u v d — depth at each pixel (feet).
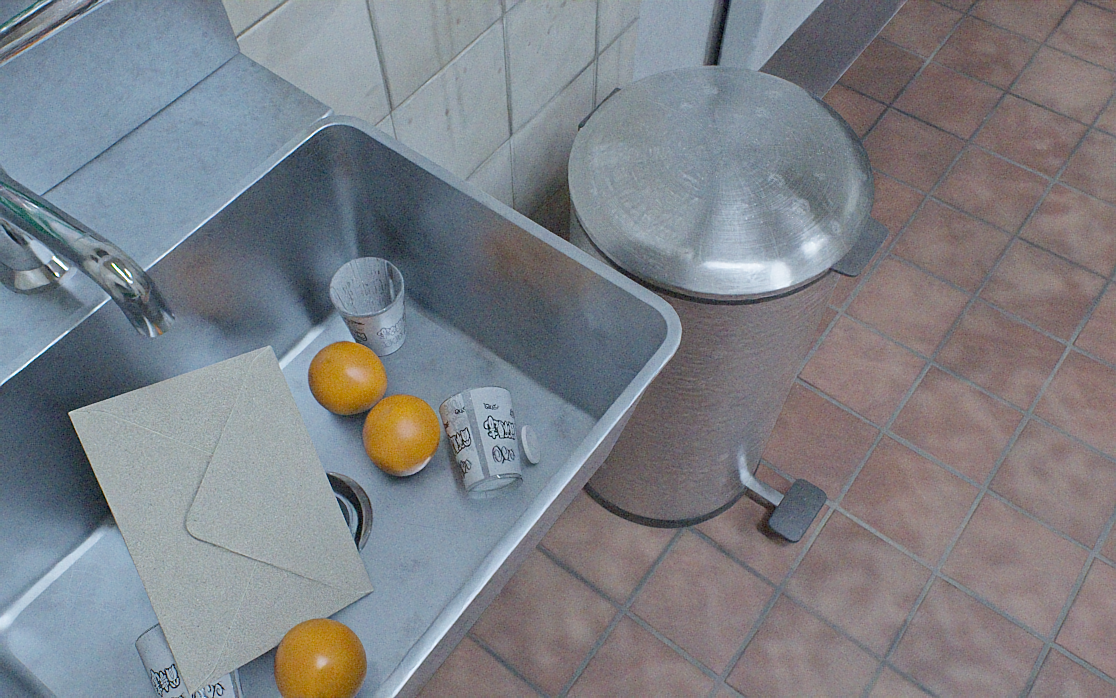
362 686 1.788
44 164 1.818
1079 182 5.542
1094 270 5.218
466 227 1.923
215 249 1.869
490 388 1.944
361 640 1.831
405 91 2.638
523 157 3.425
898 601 4.287
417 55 2.597
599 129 3.090
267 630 1.745
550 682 4.113
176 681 1.667
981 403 4.803
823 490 4.564
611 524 4.480
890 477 4.598
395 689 1.368
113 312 1.749
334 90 2.395
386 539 1.936
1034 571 4.358
